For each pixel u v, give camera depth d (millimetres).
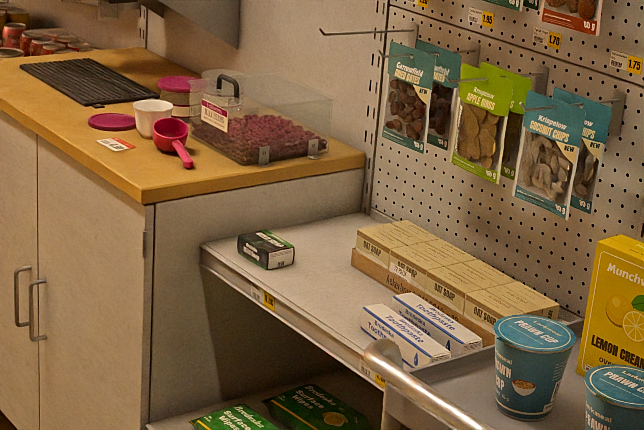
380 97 2323
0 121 2594
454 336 1844
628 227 1883
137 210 2144
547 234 2024
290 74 2549
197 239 2203
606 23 1856
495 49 2056
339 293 2049
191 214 2177
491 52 2064
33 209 2522
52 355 2560
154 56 2954
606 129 1778
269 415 2330
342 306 2002
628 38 1827
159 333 2223
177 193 2145
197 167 2222
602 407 1375
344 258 2190
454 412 1352
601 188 1915
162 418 2293
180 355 2268
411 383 1406
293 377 2458
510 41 2025
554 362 1479
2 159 2617
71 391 2508
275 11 2558
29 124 2448
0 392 2851
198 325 2270
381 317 1886
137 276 2184
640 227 1859
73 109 2500
